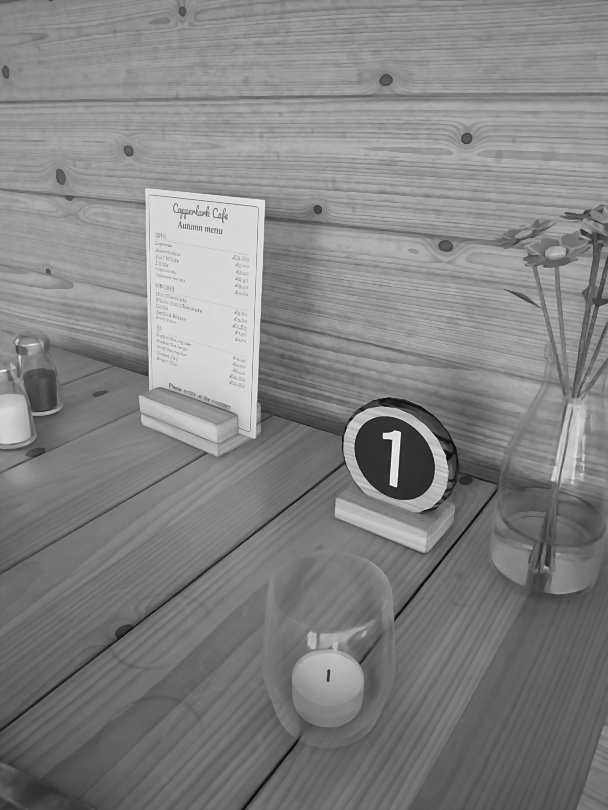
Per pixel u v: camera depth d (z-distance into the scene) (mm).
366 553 462
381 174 566
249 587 429
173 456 591
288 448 605
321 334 666
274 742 323
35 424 652
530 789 301
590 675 362
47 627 395
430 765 312
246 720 335
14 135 843
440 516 469
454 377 593
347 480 553
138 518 501
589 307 372
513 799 296
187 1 620
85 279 859
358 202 588
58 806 287
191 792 299
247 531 486
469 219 535
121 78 702
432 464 449
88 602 416
